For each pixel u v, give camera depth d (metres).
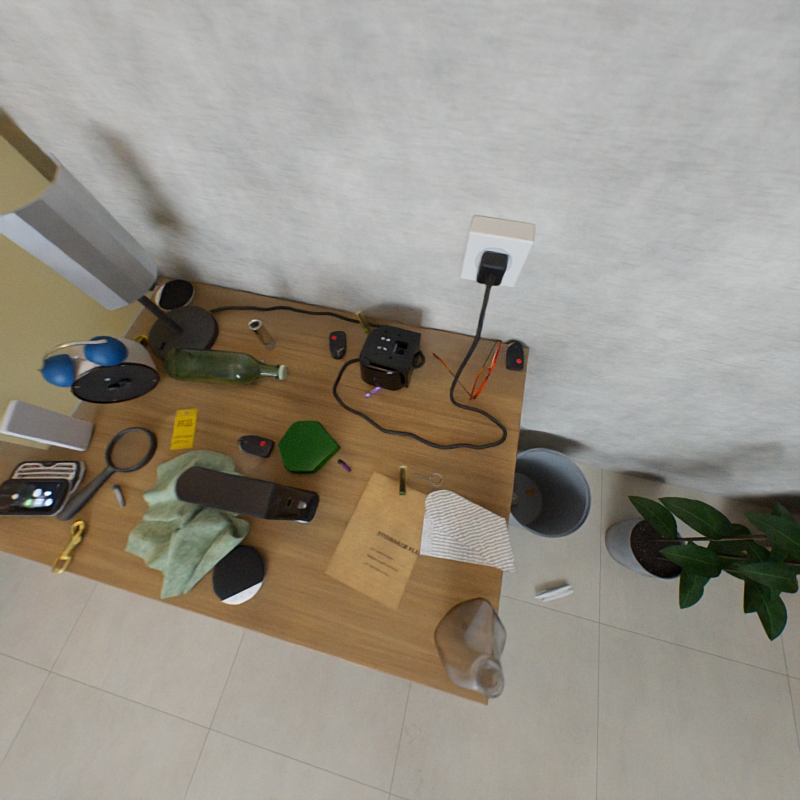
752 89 0.262
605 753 0.975
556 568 1.164
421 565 0.509
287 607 0.491
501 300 0.555
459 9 0.261
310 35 0.298
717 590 1.130
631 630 1.090
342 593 0.496
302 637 0.476
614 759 0.969
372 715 1.018
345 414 0.607
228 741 1.000
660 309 0.490
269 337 0.633
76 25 0.336
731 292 0.434
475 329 0.649
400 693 1.037
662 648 1.070
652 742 0.982
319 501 0.548
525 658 1.066
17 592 1.164
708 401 0.682
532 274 0.488
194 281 0.742
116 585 0.506
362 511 0.537
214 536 0.518
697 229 0.371
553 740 0.988
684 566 0.806
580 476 1.005
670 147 0.309
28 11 0.335
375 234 0.491
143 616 1.129
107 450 0.575
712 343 0.528
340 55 0.306
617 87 0.280
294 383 0.633
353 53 0.302
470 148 0.352
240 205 0.503
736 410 0.687
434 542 0.516
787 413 0.653
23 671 1.076
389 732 1.001
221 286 0.734
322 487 0.557
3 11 0.340
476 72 0.294
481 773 0.963
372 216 0.463
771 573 0.652
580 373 0.702
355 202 0.448
